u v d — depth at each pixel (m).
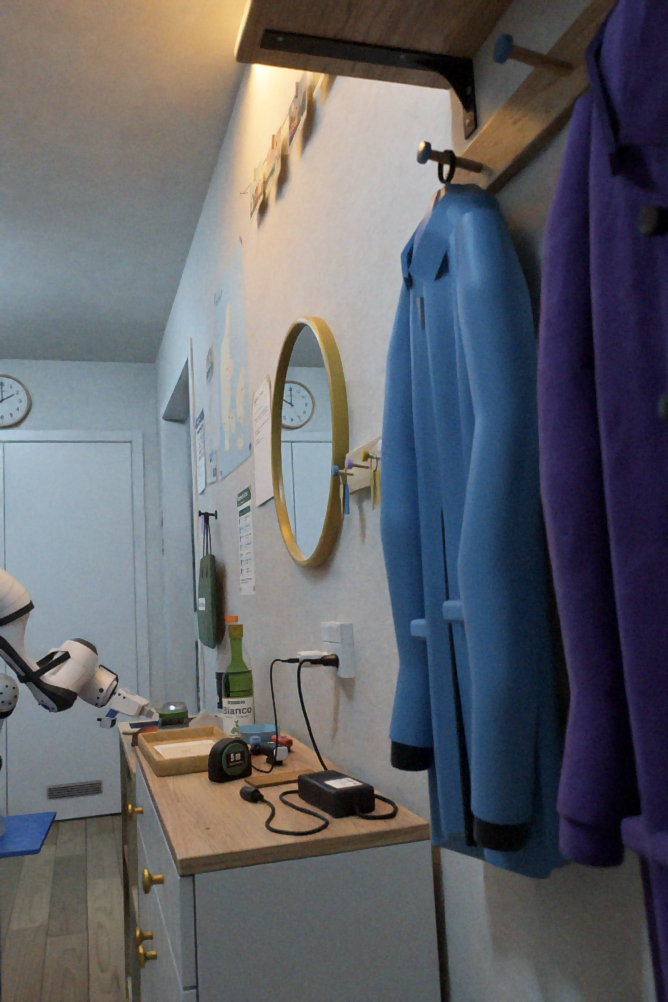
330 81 1.516
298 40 0.924
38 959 2.795
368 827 1.098
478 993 1.010
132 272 3.604
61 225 3.122
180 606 4.478
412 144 1.157
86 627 4.712
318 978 1.040
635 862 0.717
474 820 0.753
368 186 1.332
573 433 0.603
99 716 4.674
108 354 4.776
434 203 0.898
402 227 1.198
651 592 0.544
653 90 0.523
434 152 0.912
